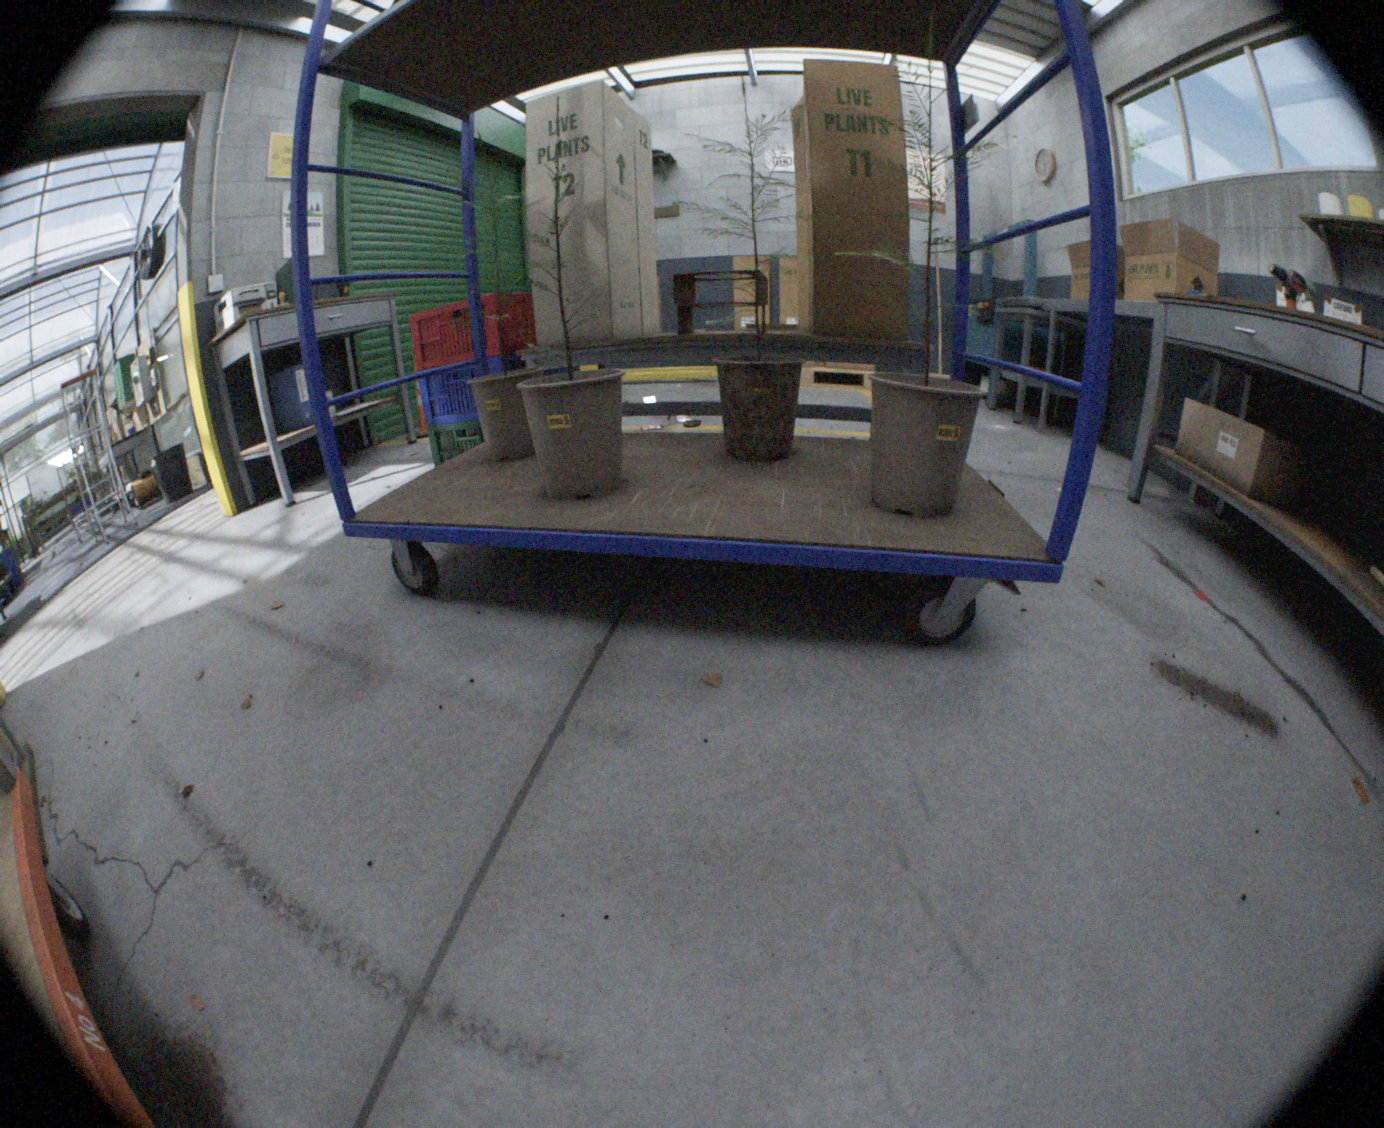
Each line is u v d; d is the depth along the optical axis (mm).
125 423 2682
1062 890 303
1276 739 312
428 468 1787
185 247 859
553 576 930
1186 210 904
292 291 1473
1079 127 1427
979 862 364
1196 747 386
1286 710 342
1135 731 453
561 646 729
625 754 539
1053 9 769
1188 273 878
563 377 799
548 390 656
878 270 1027
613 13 463
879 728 553
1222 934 149
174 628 718
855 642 712
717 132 3014
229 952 193
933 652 674
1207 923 175
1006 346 2643
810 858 405
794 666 672
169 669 578
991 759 480
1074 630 678
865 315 1096
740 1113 182
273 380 1562
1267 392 767
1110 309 356
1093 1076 112
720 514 684
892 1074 194
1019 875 336
